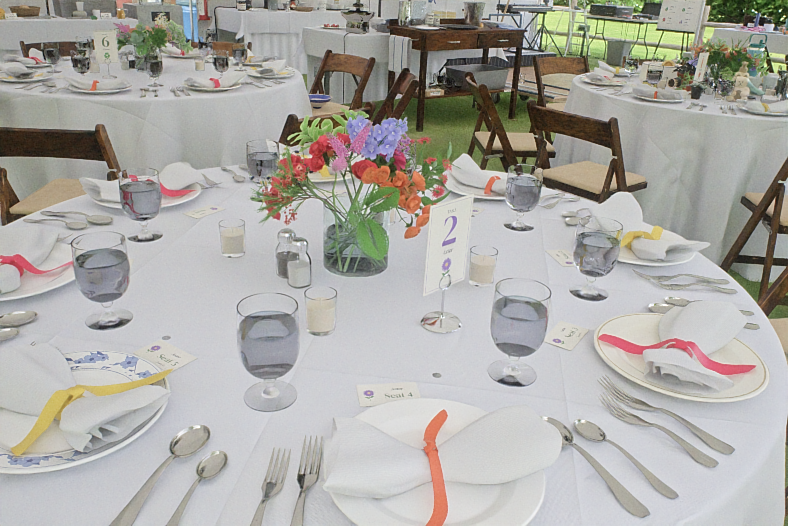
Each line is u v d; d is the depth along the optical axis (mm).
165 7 6373
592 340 1077
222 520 695
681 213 3257
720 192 3072
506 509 703
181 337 1029
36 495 715
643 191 3235
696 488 771
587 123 2762
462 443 764
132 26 6196
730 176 3045
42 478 738
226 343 1019
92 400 806
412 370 973
